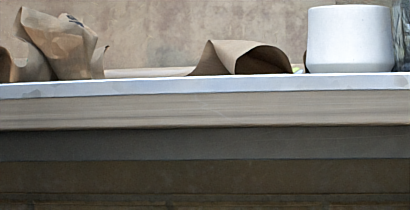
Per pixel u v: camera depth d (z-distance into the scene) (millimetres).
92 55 1024
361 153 587
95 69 1009
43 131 608
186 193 1190
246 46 841
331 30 778
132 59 1184
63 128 572
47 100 570
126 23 1181
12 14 1197
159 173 1192
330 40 779
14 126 574
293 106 554
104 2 1182
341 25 775
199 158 598
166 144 599
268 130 592
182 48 1176
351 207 1169
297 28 1158
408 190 1160
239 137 594
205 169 1185
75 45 879
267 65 930
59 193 1205
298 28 1158
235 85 555
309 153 590
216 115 559
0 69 904
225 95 557
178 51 1176
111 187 1200
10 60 882
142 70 1100
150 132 600
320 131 588
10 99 572
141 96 563
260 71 916
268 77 553
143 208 1198
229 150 595
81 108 568
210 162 1184
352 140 587
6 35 1200
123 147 603
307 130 589
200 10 1169
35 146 609
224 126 561
